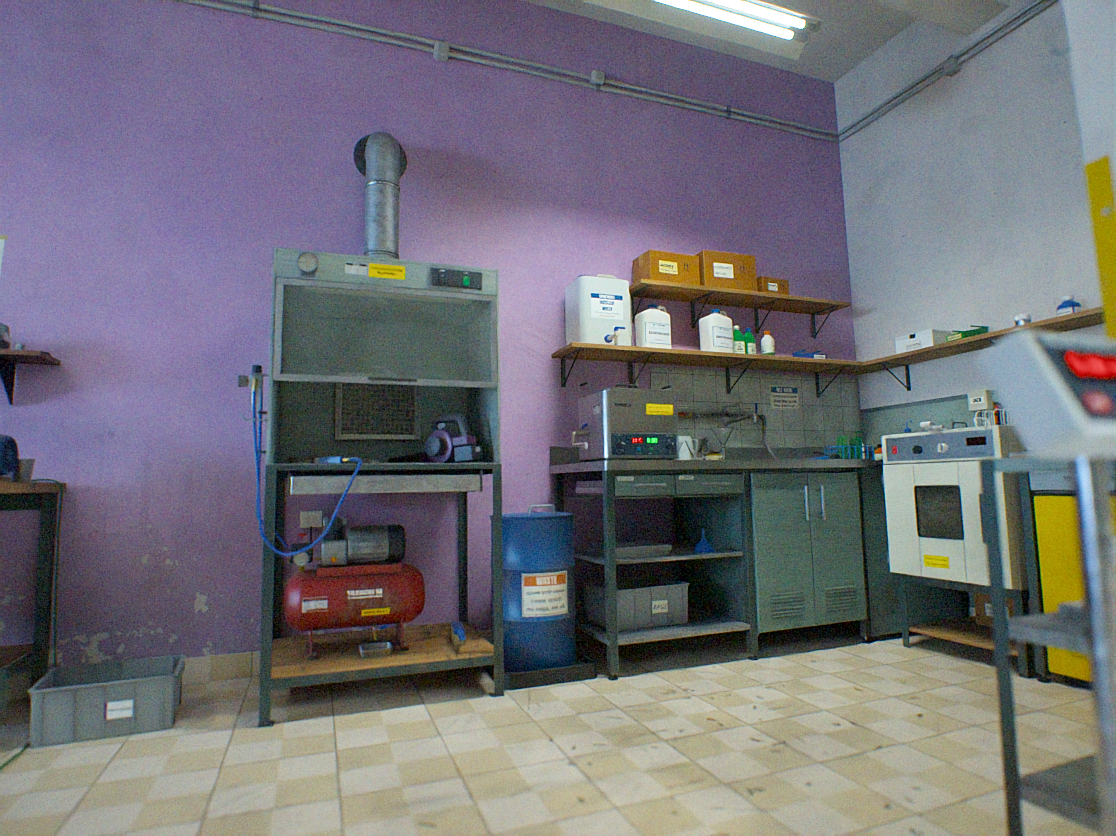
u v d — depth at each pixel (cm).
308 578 233.0
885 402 371.8
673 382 343.8
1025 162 298.0
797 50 278.1
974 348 314.8
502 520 257.6
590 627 273.0
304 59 294.2
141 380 256.4
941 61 340.4
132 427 253.4
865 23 358.6
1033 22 294.6
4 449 209.7
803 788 156.0
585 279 303.9
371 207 277.0
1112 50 108.4
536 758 177.2
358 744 188.6
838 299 393.6
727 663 266.6
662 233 353.1
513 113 329.1
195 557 256.2
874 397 379.4
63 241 251.9
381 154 279.4
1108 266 108.7
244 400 269.2
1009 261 304.8
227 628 257.3
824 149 404.1
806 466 287.2
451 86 318.7
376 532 244.7
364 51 304.8
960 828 135.3
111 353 253.7
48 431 243.2
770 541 278.1
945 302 336.7
